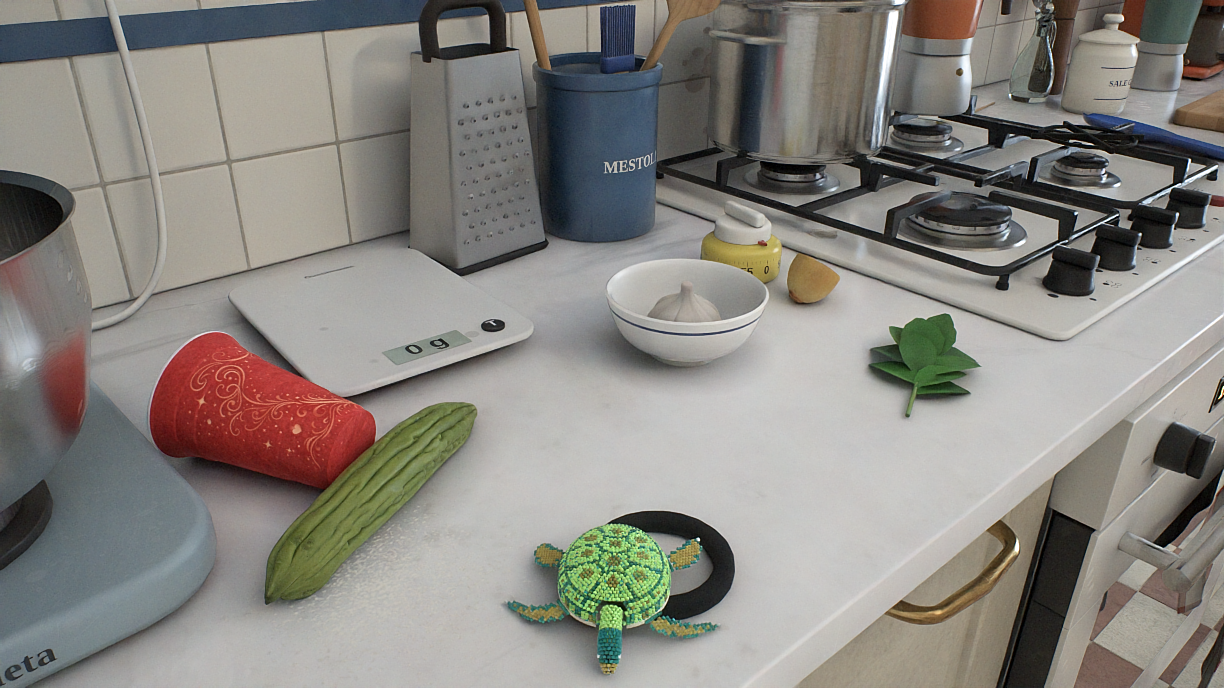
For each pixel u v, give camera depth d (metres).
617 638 0.405
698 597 0.437
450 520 0.505
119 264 0.748
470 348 0.651
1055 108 1.430
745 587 0.458
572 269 0.830
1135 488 0.745
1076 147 1.029
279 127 0.795
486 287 0.793
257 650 0.419
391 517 0.507
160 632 0.429
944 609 0.545
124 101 0.708
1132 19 1.669
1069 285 0.760
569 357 0.678
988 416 0.605
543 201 0.906
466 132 0.777
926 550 0.490
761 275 0.791
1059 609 0.780
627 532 0.456
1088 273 0.755
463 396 0.626
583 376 0.652
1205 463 0.733
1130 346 0.698
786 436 0.583
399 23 0.835
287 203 0.824
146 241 0.755
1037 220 0.932
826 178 1.047
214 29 0.729
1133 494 0.747
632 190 0.876
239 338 0.703
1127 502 0.743
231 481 0.536
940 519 0.508
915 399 0.625
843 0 0.868
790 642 0.425
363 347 0.651
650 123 0.864
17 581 0.410
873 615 0.473
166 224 0.761
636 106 0.841
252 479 0.538
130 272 0.756
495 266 0.836
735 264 0.785
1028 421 0.600
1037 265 0.823
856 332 0.717
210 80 0.745
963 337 0.710
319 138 0.823
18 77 0.658
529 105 0.963
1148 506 0.800
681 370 0.660
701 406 0.615
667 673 0.408
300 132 0.809
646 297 0.713
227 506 0.515
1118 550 0.783
